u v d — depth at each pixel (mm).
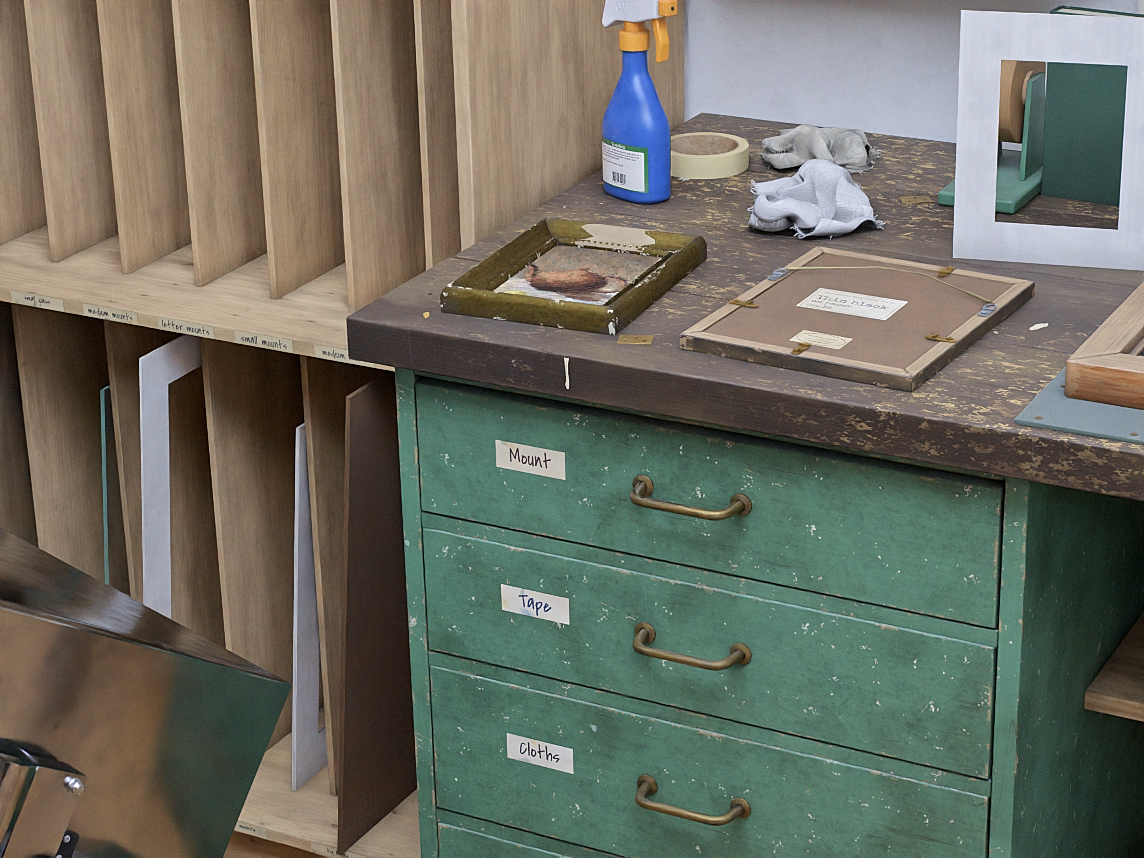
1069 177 2749
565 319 2425
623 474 2426
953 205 2739
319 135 3021
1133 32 2458
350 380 3102
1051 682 2397
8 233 3217
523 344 2395
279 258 2989
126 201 3067
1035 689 2353
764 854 2504
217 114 3018
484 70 2674
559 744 2578
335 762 3218
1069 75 2710
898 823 2417
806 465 2327
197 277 3044
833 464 2313
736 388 2295
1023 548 2254
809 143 2879
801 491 2339
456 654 2600
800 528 2353
